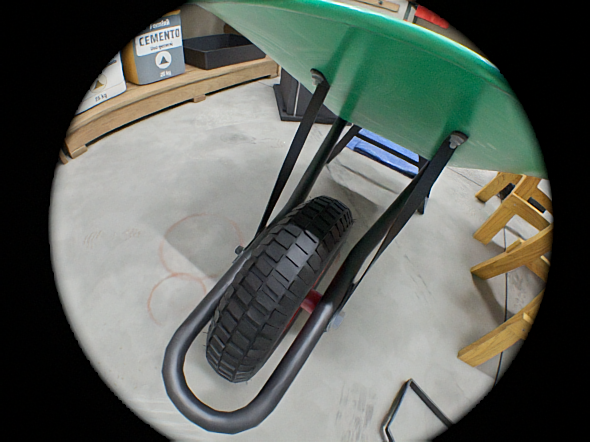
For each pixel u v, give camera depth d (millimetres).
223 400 422
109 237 603
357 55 191
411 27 115
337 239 293
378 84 232
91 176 736
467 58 108
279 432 401
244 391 441
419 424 434
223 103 1227
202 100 1216
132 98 878
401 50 149
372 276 673
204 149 929
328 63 241
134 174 776
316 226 278
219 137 1002
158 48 893
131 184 744
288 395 449
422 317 612
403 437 414
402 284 672
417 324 596
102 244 585
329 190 891
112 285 522
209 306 328
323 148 492
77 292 486
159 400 395
